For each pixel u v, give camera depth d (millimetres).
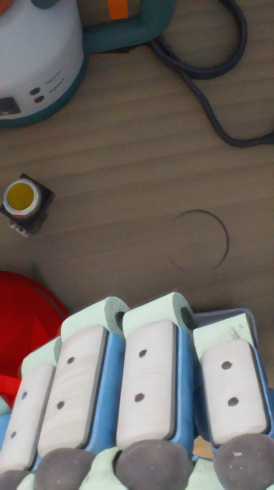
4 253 474
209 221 476
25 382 128
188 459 92
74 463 93
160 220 477
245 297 469
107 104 489
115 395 111
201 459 93
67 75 441
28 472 106
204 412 131
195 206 478
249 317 437
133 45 481
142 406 98
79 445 97
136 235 475
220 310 434
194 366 125
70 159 483
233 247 474
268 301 469
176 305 119
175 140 485
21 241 475
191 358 112
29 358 136
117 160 483
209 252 473
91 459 96
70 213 478
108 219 477
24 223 424
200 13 499
